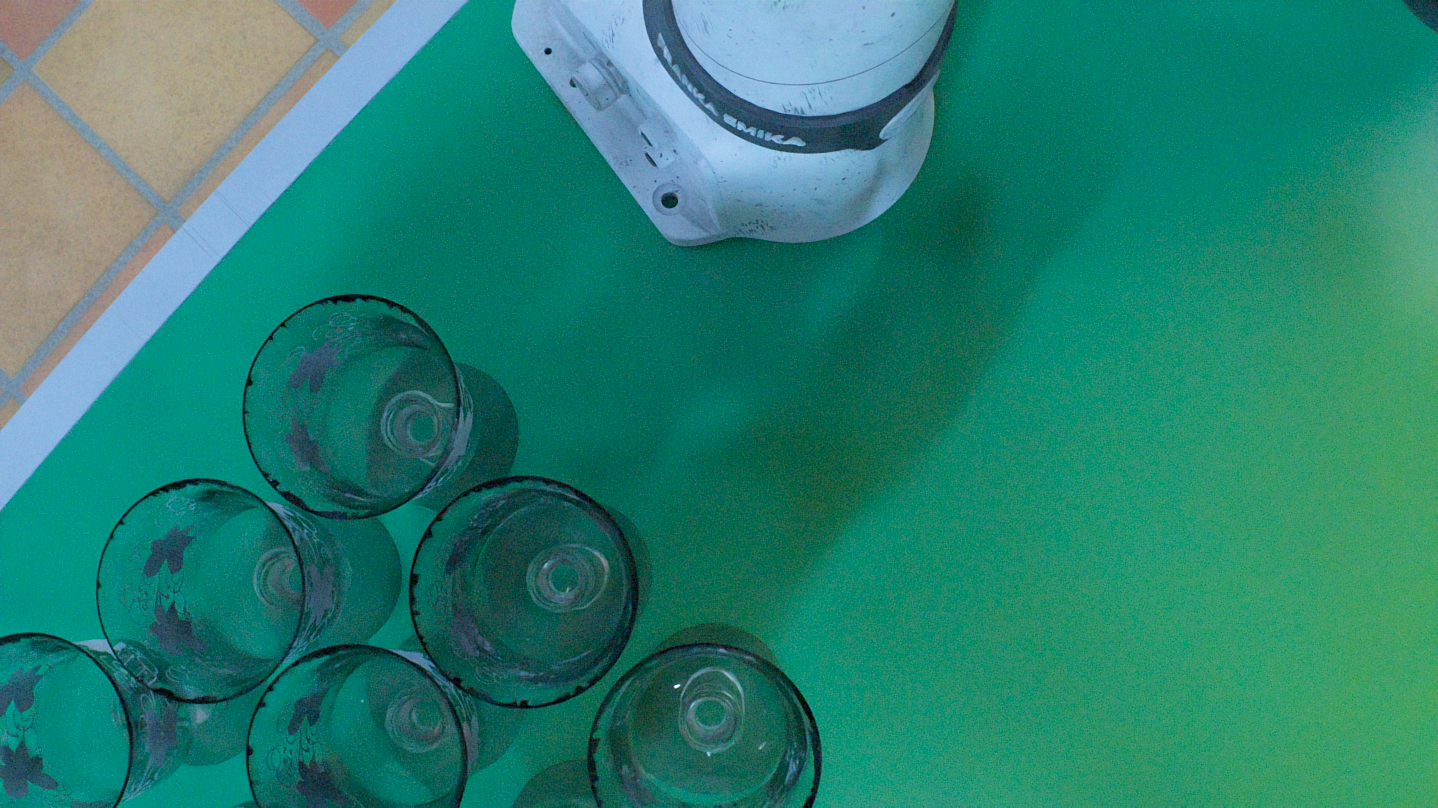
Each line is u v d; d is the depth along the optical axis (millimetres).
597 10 525
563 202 595
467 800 563
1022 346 587
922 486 579
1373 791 562
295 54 1480
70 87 1477
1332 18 606
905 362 586
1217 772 563
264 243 593
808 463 580
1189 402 583
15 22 1488
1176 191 595
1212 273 591
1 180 1463
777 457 581
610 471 580
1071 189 595
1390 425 582
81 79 1478
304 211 595
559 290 590
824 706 568
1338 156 597
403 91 601
